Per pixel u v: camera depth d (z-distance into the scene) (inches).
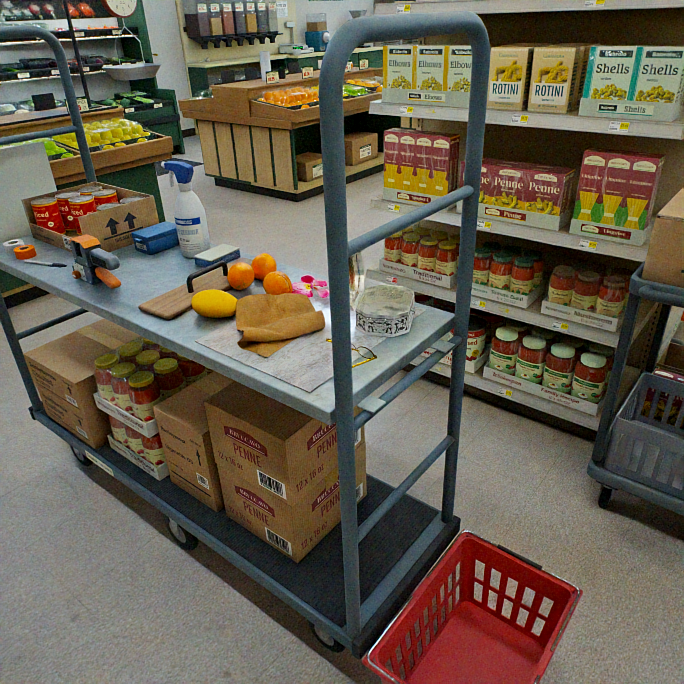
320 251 161.68
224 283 57.54
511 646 60.40
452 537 62.02
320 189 211.68
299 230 177.80
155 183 153.89
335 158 30.37
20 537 75.64
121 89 281.80
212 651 61.18
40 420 82.30
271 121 187.94
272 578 56.85
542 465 83.98
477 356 95.49
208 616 64.76
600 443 70.67
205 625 63.82
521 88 74.83
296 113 180.93
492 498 78.72
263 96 195.12
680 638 60.64
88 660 60.80
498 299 88.02
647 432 66.88
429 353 99.08
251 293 56.57
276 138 194.12
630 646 60.08
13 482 84.74
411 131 89.07
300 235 173.80
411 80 83.96
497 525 74.62
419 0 79.85
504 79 75.66
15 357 78.22
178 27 299.05
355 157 226.20
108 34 254.07
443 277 92.66
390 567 57.38
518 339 89.94
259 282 58.82
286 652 60.80
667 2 62.19
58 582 69.37
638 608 63.79
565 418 86.04
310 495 56.32
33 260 66.47
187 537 70.33
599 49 67.63
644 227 72.82
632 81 66.88
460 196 42.80
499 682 57.24
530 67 74.41
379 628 52.74
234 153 210.38
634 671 57.83
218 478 62.97
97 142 140.94
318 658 60.12
